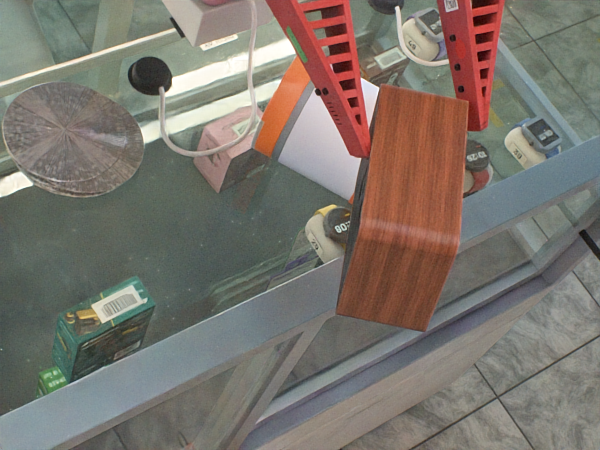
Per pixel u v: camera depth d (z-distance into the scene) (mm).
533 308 2117
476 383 1995
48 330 1291
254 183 1481
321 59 480
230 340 857
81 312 973
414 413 1929
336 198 1505
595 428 2014
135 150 896
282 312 882
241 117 1419
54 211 1376
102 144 887
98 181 871
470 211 989
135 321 1001
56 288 1322
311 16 2361
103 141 888
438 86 2355
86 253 1357
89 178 867
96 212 1391
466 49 511
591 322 2137
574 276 2185
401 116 502
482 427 1951
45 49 1868
